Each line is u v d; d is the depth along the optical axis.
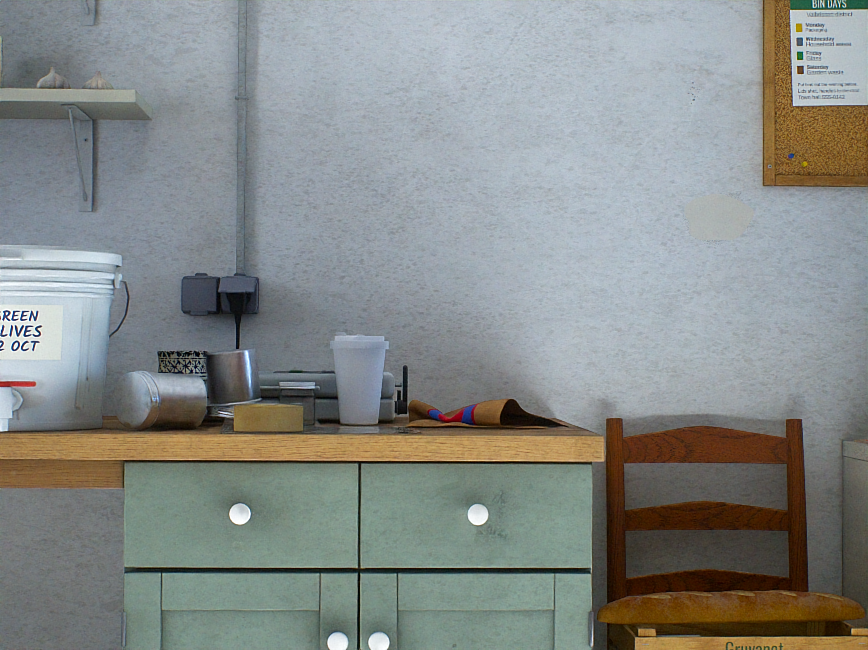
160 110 2.947
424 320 2.960
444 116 2.967
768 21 2.978
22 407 2.358
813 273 2.990
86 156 2.932
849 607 2.704
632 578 2.889
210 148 2.949
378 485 2.360
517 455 2.347
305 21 2.960
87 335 2.409
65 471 2.355
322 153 2.957
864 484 2.846
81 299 2.394
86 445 2.322
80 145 2.931
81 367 2.403
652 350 2.976
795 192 2.991
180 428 2.481
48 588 2.926
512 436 2.347
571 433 2.411
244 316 2.947
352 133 2.960
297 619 2.360
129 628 2.342
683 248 2.981
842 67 2.987
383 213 2.960
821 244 2.992
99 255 2.406
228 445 2.330
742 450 2.939
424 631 2.367
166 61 2.948
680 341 2.978
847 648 2.550
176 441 2.327
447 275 2.963
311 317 2.952
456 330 2.962
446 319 2.962
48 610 2.925
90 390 2.424
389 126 2.963
